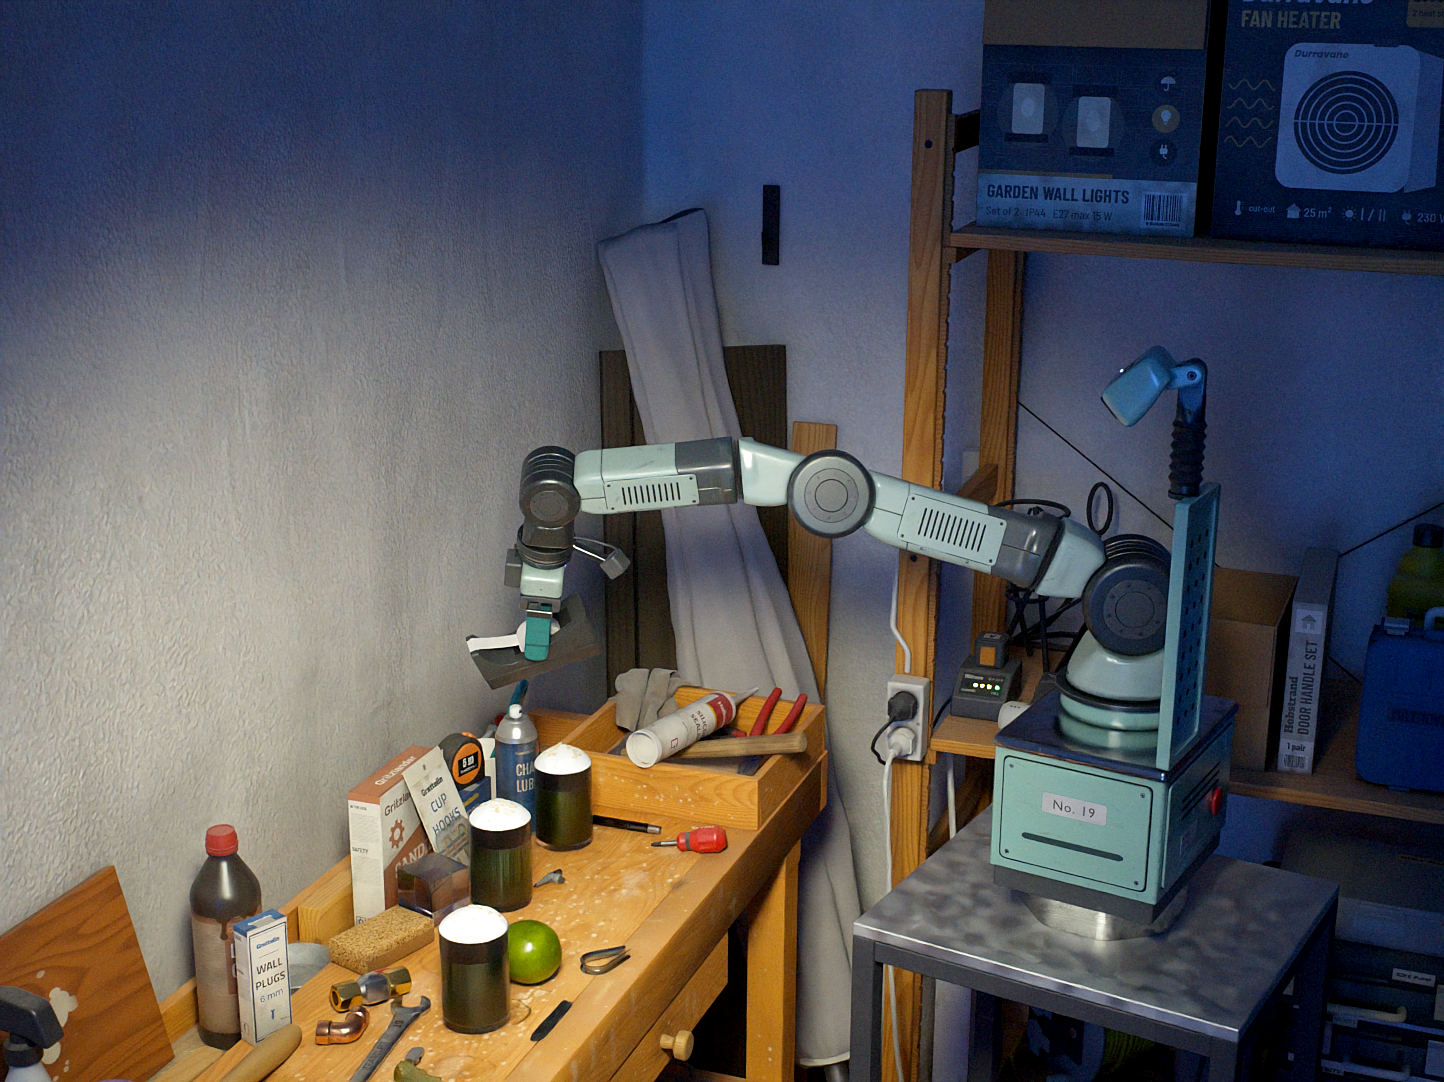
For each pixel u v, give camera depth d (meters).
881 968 2.369
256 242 2.269
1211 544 2.181
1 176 1.862
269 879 2.442
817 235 3.229
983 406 3.152
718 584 3.133
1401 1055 2.798
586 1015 2.172
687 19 3.206
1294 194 2.528
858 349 3.258
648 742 2.650
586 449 3.196
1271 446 3.065
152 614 2.155
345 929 2.439
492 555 2.919
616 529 3.234
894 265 3.198
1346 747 2.808
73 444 2.004
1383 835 3.173
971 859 2.509
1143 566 2.244
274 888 2.454
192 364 2.172
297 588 2.428
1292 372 3.025
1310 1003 2.484
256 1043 2.104
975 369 3.198
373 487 2.573
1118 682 2.273
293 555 2.413
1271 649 2.667
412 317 2.621
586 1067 2.136
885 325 3.231
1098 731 2.282
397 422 2.619
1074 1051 3.099
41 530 1.971
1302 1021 2.495
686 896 2.444
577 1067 2.112
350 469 2.513
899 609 2.790
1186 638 2.159
